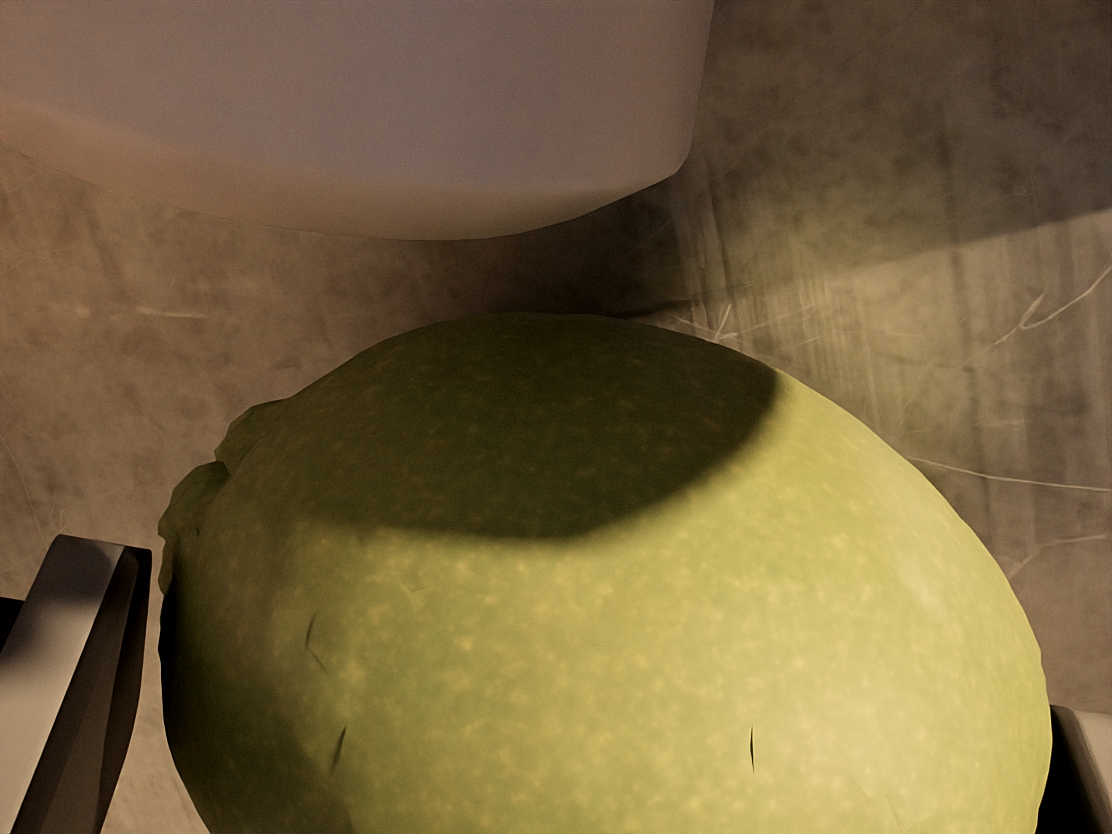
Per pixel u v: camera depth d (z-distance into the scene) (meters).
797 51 0.128
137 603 0.110
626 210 0.136
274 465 0.106
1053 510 0.143
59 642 0.100
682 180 0.134
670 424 0.101
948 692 0.097
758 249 0.136
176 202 0.086
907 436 0.142
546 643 0.091
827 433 0.108
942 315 0.136
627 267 0.138
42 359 0.151
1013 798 0.100
